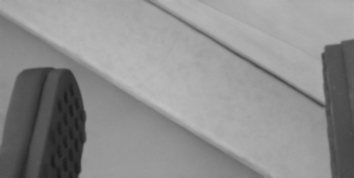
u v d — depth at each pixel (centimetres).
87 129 44.5
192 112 43.2
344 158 13.1
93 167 44.0
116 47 43.7
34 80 15.8
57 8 44.0
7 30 45.5
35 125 15.0
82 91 45.0
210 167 44.4
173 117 43.4
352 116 13.7
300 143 43.1
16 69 45.0
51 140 14.9
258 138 43.1
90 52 43.6
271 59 42.0
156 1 44.1
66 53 44.3
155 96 43.2
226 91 43.5
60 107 15.5
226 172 44.4
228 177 44.4
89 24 43.9
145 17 44.2
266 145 43.0
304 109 43.6
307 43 34.5
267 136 43.1
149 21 44.2
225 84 43.6
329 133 14.5
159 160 44.4
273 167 42.7
